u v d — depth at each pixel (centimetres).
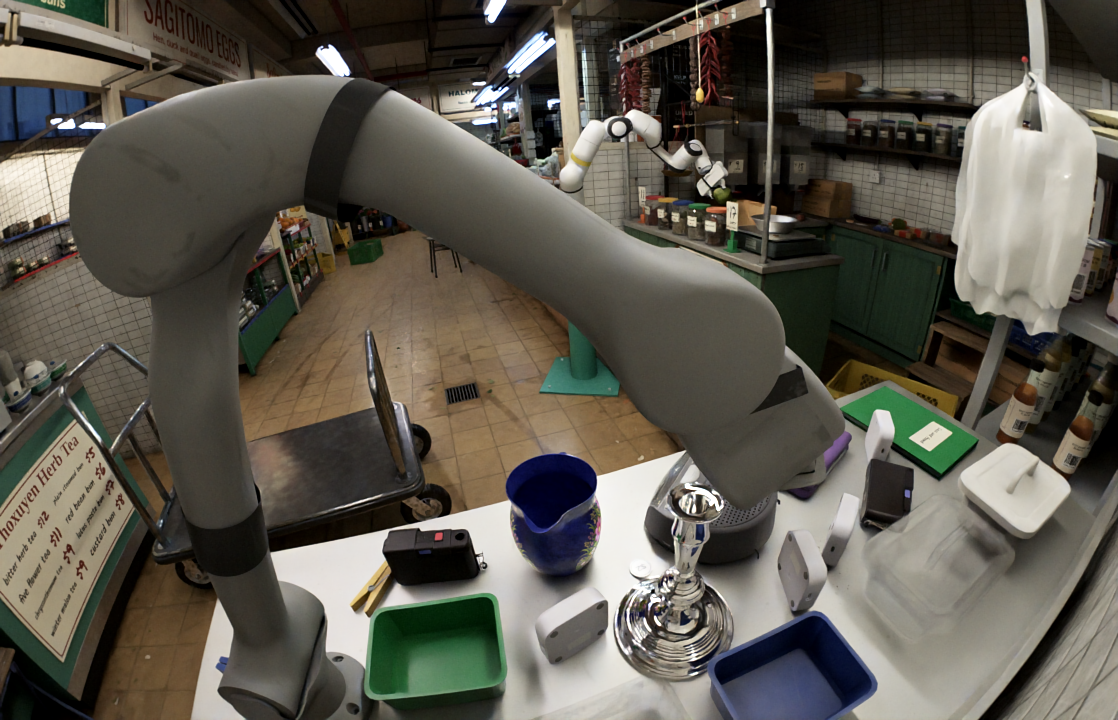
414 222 14.4
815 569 36.7
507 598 45.0
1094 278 49.3
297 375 298.6
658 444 203.0
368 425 180.8
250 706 22.9
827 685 31.8
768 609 40.5
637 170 258.6
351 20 428.0
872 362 254.5
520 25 388.9
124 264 11.0
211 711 30.1
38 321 155.5
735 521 45.3
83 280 161.7
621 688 35.1
